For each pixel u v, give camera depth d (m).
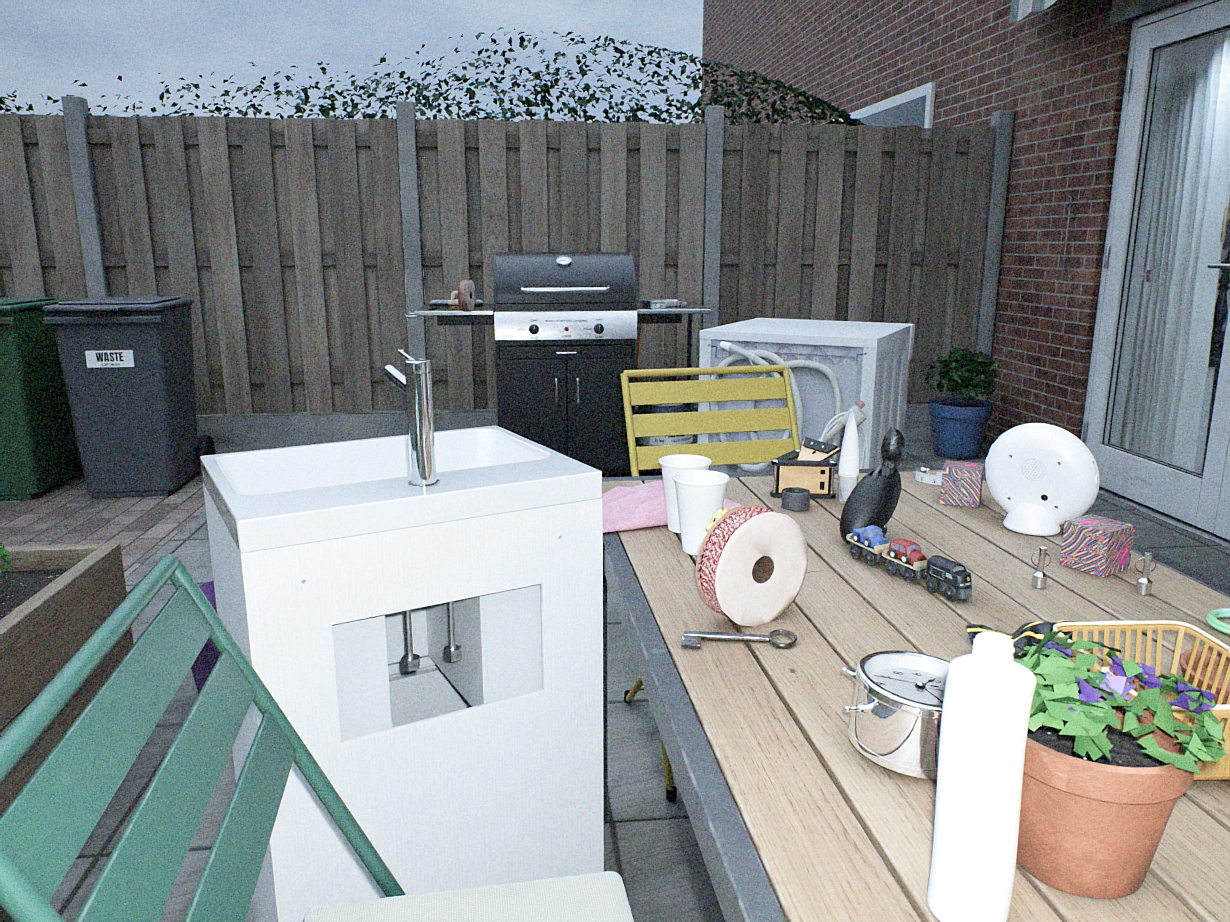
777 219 5.126
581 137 4.882
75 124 4.599
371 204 4.883
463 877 1.367
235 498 1.198
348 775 1.240
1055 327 4.753
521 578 1.310
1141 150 4.151
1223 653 0.836
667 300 4.592
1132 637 1.055
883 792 0.757
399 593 1.222
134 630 2.849
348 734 1.274
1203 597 1.172
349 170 4.800
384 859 1.294
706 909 1.655
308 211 4.827
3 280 4.782
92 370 4.150
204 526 3.891
